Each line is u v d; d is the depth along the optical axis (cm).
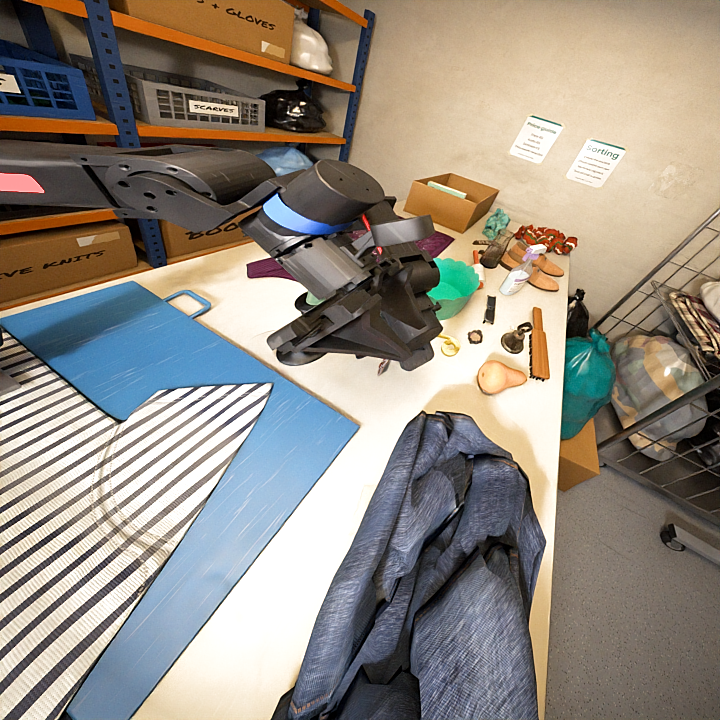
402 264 34.8
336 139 155.6
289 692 20.2
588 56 113.5
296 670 21.9
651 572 78.8
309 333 15.0
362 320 17.3
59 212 82.3
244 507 28.4
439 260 72.5
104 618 21.1
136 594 22.4
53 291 91.1
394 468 29.9
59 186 15.6
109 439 29.9
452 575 25.3
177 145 19.4
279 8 101.0
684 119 110.1
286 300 55.4
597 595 71.5
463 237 110.5
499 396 49.6
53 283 90.7
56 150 16.2
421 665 20.4
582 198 135.6
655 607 72.6
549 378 56.8
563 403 84.4
